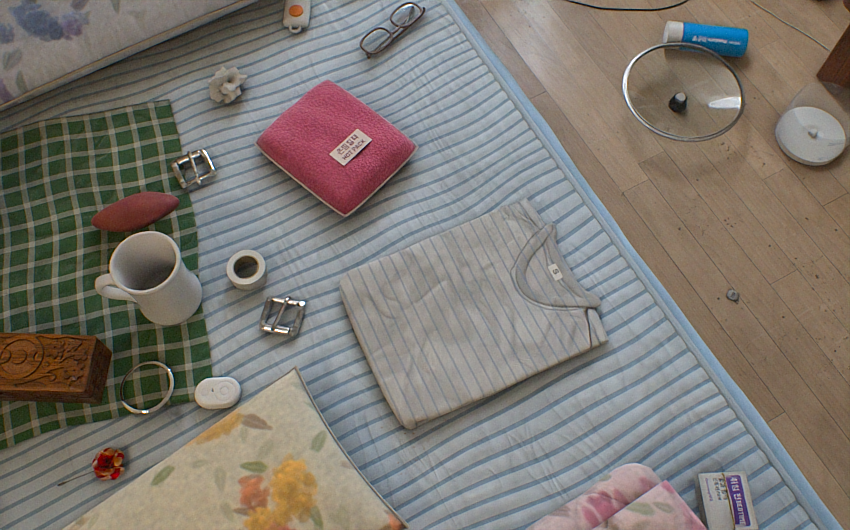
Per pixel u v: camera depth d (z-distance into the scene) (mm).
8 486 1041
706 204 1840
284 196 1223
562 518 917
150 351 1116
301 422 1001
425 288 1145
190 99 1298
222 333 1129
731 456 1058
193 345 1119
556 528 908
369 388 1097
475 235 1177
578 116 1942
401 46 1345
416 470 1050
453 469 1050
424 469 1051
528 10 2081
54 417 1075
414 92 1307
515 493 1038
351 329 1133
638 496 915
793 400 1646
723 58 1937
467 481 1044
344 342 1124
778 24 2064
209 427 1073
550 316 1131
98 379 1071
